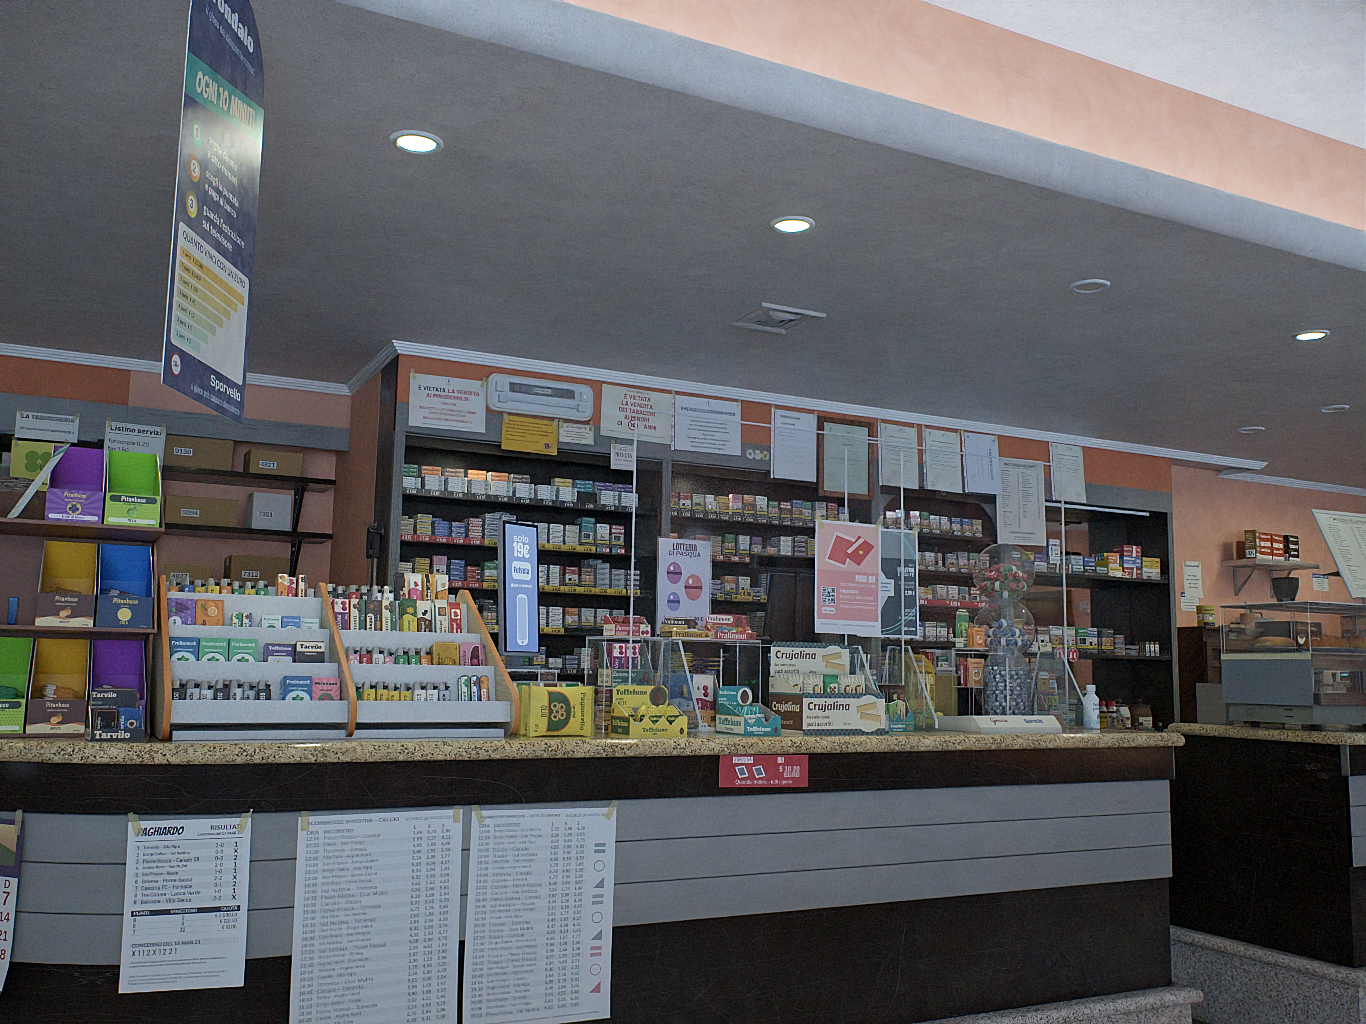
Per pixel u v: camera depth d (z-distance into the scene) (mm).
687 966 2646
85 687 2490
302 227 3431
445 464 4977
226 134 2068
